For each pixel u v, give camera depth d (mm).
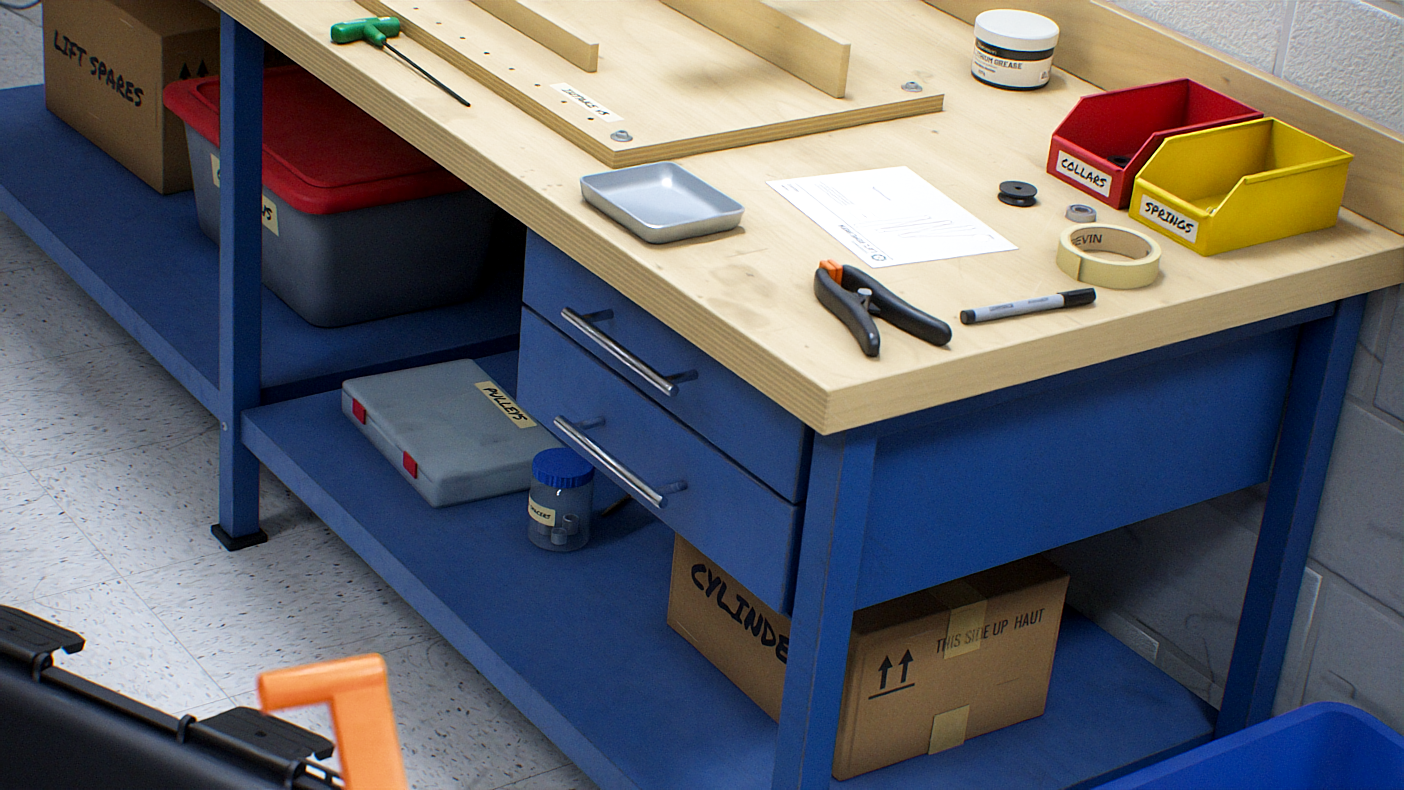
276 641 3103
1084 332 2222
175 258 3581
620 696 2710
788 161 2496
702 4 2770
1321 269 2391
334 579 3242
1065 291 2243
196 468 3462
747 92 2604
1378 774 2594
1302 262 2391
